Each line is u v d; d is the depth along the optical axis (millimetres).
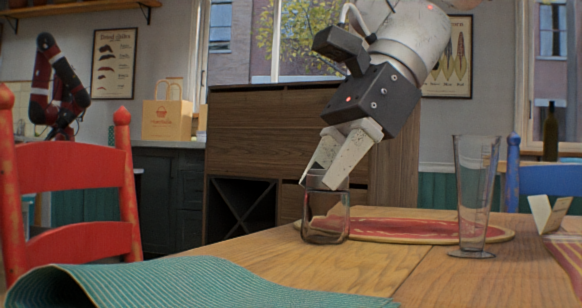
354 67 751
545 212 895
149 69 5443
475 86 4657
